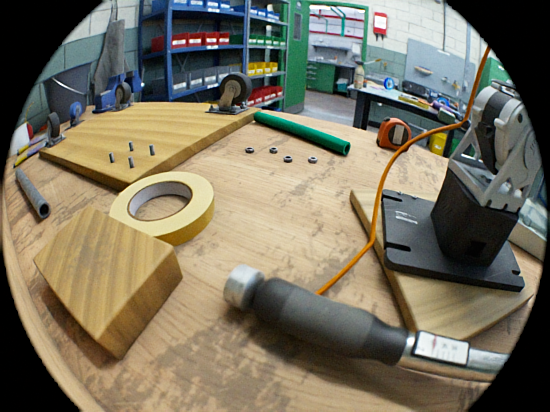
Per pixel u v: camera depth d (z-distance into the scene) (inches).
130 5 39.05
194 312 7.17
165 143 15.43
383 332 5.24
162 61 61.91
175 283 7.72
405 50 108.08
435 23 85.44
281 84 124.10
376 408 4.70
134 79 34.79
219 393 5.16
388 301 7.66
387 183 14.15
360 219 11.23
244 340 6.56
